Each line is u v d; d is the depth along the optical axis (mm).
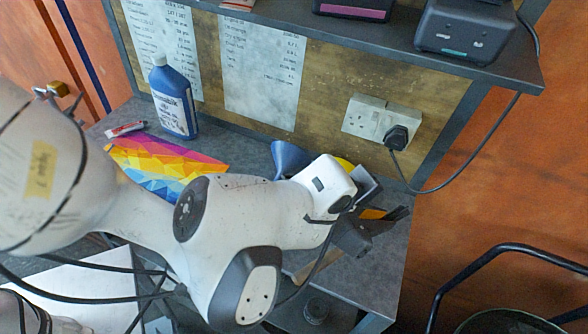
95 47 951
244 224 301
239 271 302
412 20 459
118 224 332
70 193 204
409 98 605
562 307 874
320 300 916
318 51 617
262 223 312
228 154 832
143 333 684
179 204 319
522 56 401
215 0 466
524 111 565
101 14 844
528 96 545
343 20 444
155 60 709
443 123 611
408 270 1067
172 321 1246
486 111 593
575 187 622
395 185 774
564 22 458
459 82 546
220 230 290
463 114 581
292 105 739
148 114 924
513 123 587
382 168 757
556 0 446
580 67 487
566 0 441
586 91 505
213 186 296
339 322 937
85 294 720
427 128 633
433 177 752
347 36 410
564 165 601
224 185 301
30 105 200
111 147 810
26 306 529
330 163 366
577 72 493
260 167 807
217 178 307
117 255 788
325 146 786
